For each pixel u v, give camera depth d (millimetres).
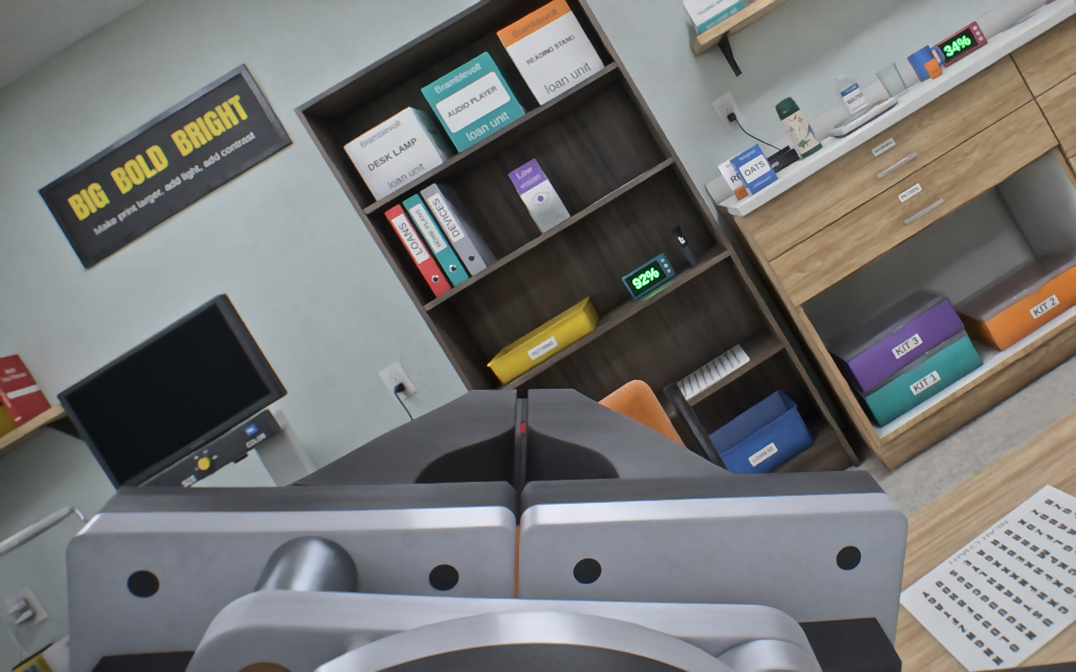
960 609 591
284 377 3018
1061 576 563
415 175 2762
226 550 88
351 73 3021
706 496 102
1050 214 2907
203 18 2974
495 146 2877
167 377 2457
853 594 103
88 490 2965
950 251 3204
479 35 2997
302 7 3003
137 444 2452
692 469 133
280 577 82
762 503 101
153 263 2973
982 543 647
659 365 3120
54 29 2776
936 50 3001
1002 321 2699
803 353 3175
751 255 2953
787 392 3162
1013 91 2608
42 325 2942
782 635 82
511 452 148
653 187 3108
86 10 2786
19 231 2931
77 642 87
